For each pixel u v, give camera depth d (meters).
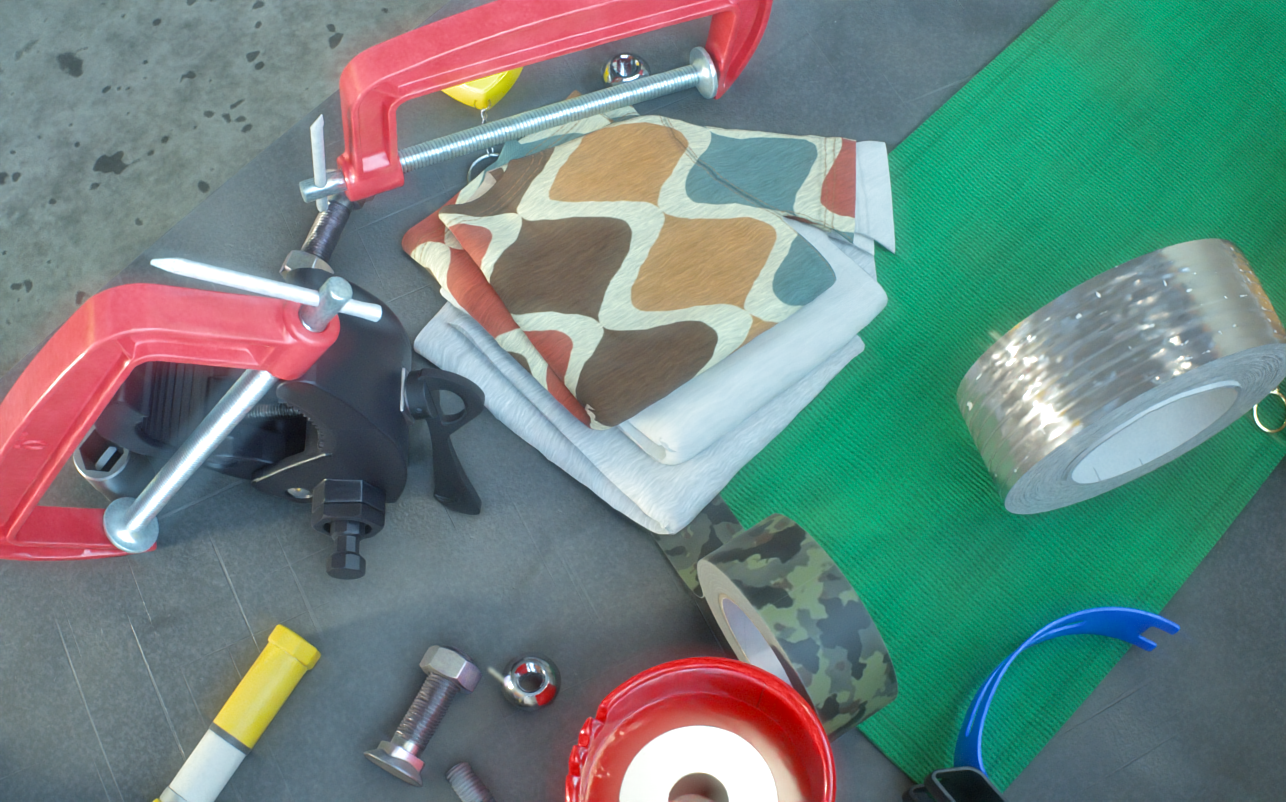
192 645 0.606
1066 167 0.694
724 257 0.649
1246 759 0.577
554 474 0.637
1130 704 0.589
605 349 0.626
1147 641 0.587
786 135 0.700
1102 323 0.515
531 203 0.669
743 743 0.546
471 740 0.589
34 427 0.506
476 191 0.689
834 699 0.518
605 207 0.662
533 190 0.674
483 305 0.647
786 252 0.646
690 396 0.619
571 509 0.630
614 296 0.643
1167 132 0.702
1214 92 0.713
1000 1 0.742
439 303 0.672
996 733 0.582
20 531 0.582
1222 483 0.625
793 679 0.522
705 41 0.732
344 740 0.590
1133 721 0.586
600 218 0.659
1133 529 0.617
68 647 0.606
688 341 0.620
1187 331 0.506
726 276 0.643
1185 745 0.581
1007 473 0.550
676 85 0.698
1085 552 0.614
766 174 0.684
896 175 0.692
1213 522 0.618
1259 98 0.712
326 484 0.597
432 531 0.627
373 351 0.557
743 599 0.526
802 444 0.637
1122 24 0.731
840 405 0.644
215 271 0.462
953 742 0.581
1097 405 0.511
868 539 0.618
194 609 0.613
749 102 0.716
